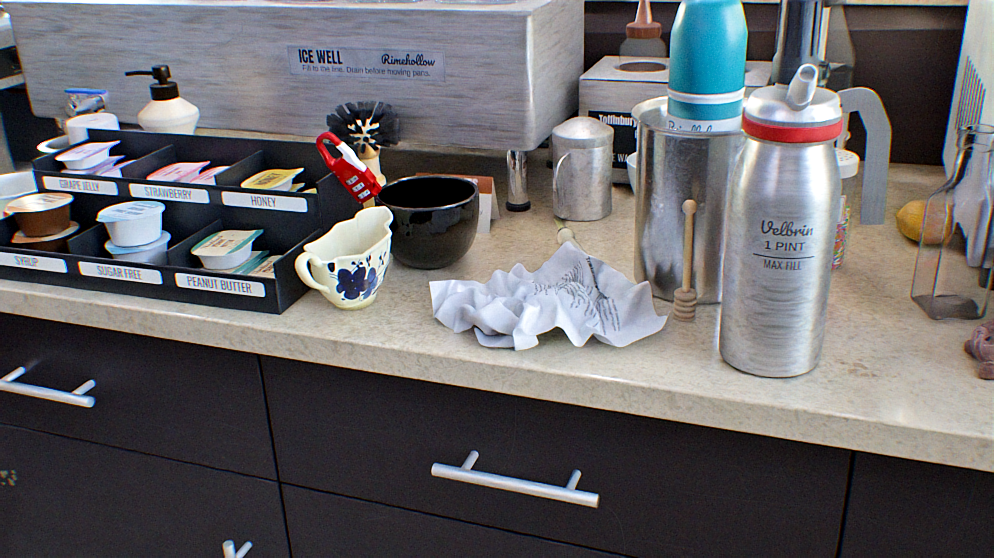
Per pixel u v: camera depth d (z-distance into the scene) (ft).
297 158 3.244
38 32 3.895
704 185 2.584
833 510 2.404
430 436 2.777
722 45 2.507
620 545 2.696
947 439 2.131
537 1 3.324
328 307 2.826
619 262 3.057
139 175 3.233
